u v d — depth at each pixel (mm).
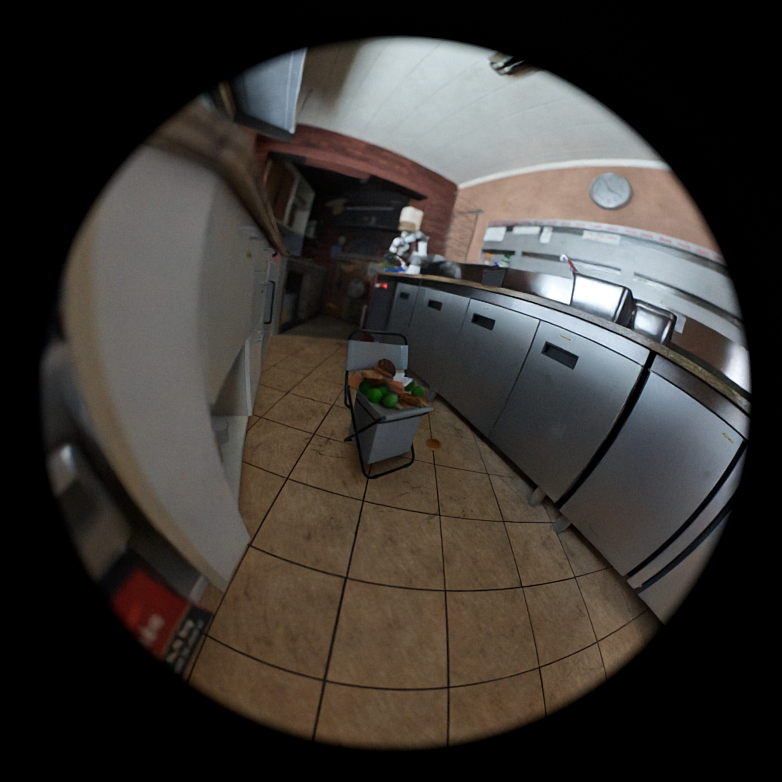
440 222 2287
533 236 1413
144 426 174
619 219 751
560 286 942
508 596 496
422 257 1771
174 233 142
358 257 3097
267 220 464
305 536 585
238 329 509
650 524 351
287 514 633
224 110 412
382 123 1132
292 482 756
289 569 473
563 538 725
